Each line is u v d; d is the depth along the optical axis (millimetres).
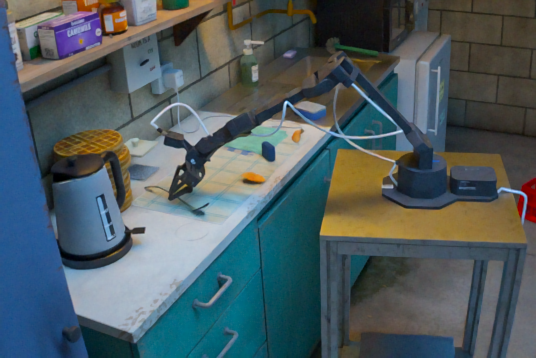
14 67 920
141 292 1290
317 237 2084
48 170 1601
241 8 2406
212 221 1534
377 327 2478
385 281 2748
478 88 4074
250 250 1622
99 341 1258
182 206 1607
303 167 1928
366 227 1486
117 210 1407
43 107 1550
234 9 2358
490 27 3866
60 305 1095
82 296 1283
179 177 1573
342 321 2144
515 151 3859
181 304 1342
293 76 2679
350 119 2413
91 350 1288
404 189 1596
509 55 3889
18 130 948
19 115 945
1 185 932
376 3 2800
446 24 3982
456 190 1577
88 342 1279
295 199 1853
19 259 988
